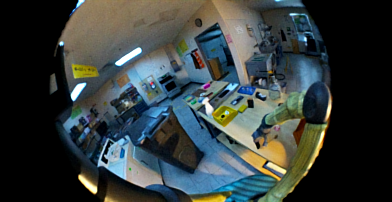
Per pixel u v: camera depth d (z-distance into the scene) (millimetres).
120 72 3841
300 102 87
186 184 909
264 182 142
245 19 1955
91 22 345
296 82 1277
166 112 952
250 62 1835
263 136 323
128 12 812
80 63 725
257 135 350
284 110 155
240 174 749
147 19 1389
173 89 4505
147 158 1232
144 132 730
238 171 812
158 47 4351
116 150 859
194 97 1567
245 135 605
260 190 113
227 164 1014
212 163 1150
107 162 666
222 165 1038
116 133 1490
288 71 1823
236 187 209
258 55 1982
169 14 1638
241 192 166
